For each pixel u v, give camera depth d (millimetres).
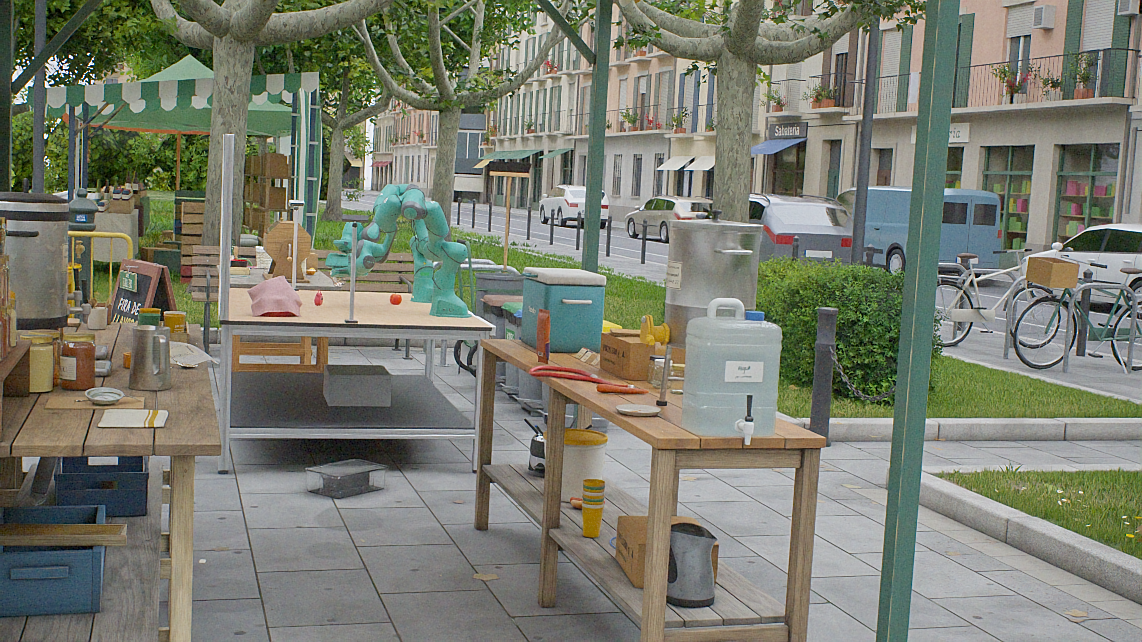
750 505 6234
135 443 2987
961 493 6194
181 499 3219
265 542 5179
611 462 7043
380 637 4183
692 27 14149
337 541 5247
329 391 6939
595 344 5209
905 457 3325
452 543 5309
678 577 3750
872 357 8617
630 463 7045
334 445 7099
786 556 5381
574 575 4961
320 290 8324
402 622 4335
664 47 13825
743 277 3782
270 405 6870
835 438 7999
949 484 6380
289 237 8257
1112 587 5115
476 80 24682
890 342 8622
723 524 5848
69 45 34294
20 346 3378
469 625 4340
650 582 3550
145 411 3340
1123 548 5316
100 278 15000
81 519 3894
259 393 7220
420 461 6812
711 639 3634
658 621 3568
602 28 5785
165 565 4043
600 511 4432
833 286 8862
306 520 5540
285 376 7867
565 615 4494
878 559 5409
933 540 5765
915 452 3332
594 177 5851
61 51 34867
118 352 4400
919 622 4624
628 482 6585
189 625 3199
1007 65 31210
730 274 3762
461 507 5901
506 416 8259
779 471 7034
